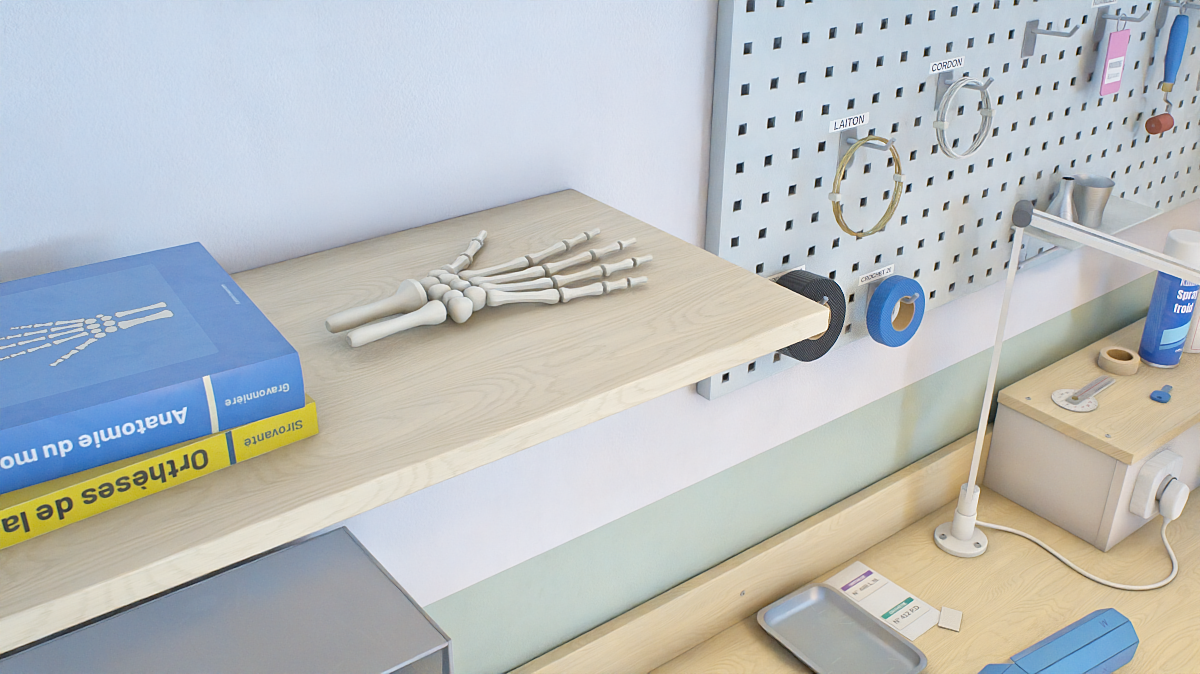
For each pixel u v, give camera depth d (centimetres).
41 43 69.2
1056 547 151.4
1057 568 147.5
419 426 64.2
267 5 77.1
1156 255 127.8
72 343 61.0
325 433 63.4
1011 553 150.3
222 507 57.1
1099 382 158.1
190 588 86.5
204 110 77.1
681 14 99.9
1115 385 158.3
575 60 94.7
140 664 79.1
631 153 102.3
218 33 75.8
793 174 113.5
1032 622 138.2
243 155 80.0
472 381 68.8
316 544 91.5
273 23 77.8
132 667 78.8
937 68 121.5
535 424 65.1
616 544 121.4
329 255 85.7
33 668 78.5
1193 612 139.7
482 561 109.9
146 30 72.8
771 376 127.3
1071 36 125.9
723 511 131.1
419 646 81.2
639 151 102.8
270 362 59.6
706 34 102.5
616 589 124.3
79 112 72.1
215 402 58.5
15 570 52.5
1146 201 163.7
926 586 144.2
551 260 85.2
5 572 52.3
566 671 120.9
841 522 144.1
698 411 121.6
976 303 148.8
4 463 53.5
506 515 109.6
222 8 75.3
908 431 150.1
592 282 81.7
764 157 110.0
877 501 147.7
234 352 60.2
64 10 69.4
